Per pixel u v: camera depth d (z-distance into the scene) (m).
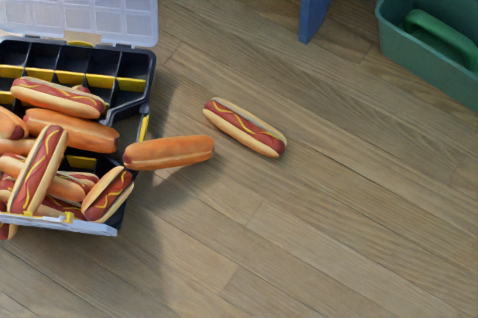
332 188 1.712
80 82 1.790
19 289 1.645
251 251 1.666
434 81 1.772
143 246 1.674
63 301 1.635
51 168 1.559
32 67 1.817
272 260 1.658
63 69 1.814
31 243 1.680
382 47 1.802
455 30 1.741
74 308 1.630
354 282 1.639
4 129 1.615
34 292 1.643
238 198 1.708
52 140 1.574
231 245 1.671
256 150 1.726
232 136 1.739
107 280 1.649
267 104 1.785
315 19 1.806
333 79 1.804
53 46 1.799
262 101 1.788
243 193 1.712
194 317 1.619
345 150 1.743
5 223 1.647
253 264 1.656
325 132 1.759
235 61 1.825
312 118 1.771
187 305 1.628
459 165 1.726
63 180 1.583
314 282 1.641
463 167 1.724
